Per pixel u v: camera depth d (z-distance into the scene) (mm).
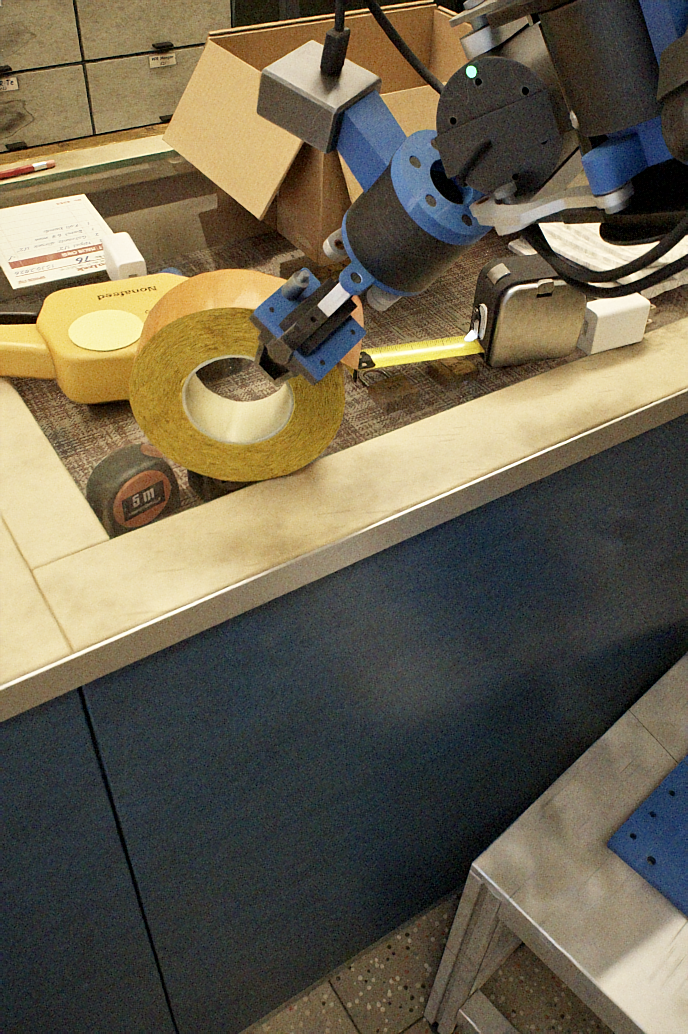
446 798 978
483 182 380
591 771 940
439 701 809
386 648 692
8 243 792
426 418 635
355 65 419
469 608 728
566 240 784
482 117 359
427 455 605
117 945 751
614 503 758
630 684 1092
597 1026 1196
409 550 623
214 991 947
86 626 489
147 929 789
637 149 299
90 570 519
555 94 341
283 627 595
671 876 851
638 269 316
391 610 660
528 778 1097
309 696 671
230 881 798
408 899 1130
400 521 569
